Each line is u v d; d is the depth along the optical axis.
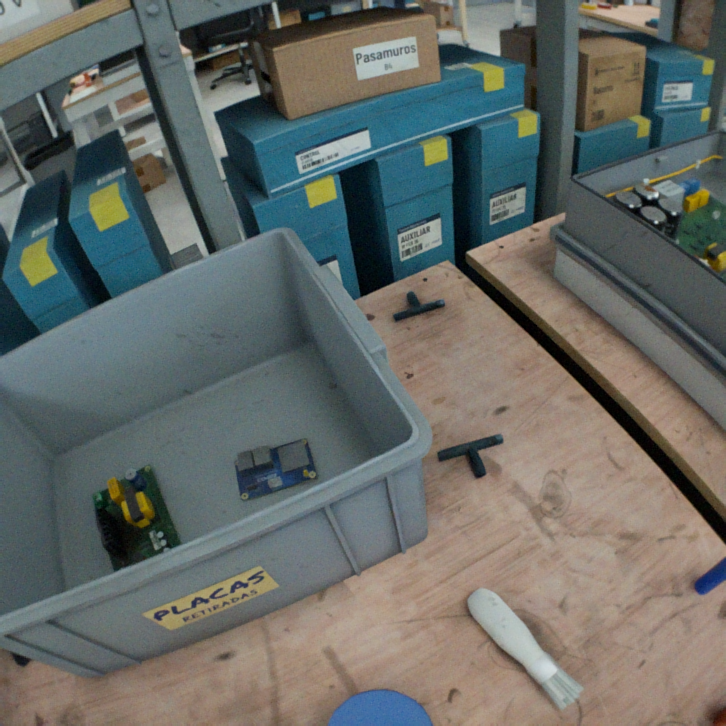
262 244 0.500
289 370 0.596
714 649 0.326
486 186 0.698
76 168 0.564
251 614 0.399
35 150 2.727
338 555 0.385
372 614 0.408
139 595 0.306
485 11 5.384
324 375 0.584
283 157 0.536
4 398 0.466
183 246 2.321
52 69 0.344
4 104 0.339
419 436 0.324
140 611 0.321
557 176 0.737
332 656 0.387
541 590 0.399
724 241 0.524
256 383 0.590
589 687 0.335
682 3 1.117
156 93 0.795
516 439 0.502
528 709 0.333
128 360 0.517
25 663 0.386
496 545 0.433
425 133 0.608
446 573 0.424
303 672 0.380
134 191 0.564
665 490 0.436
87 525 0.489
